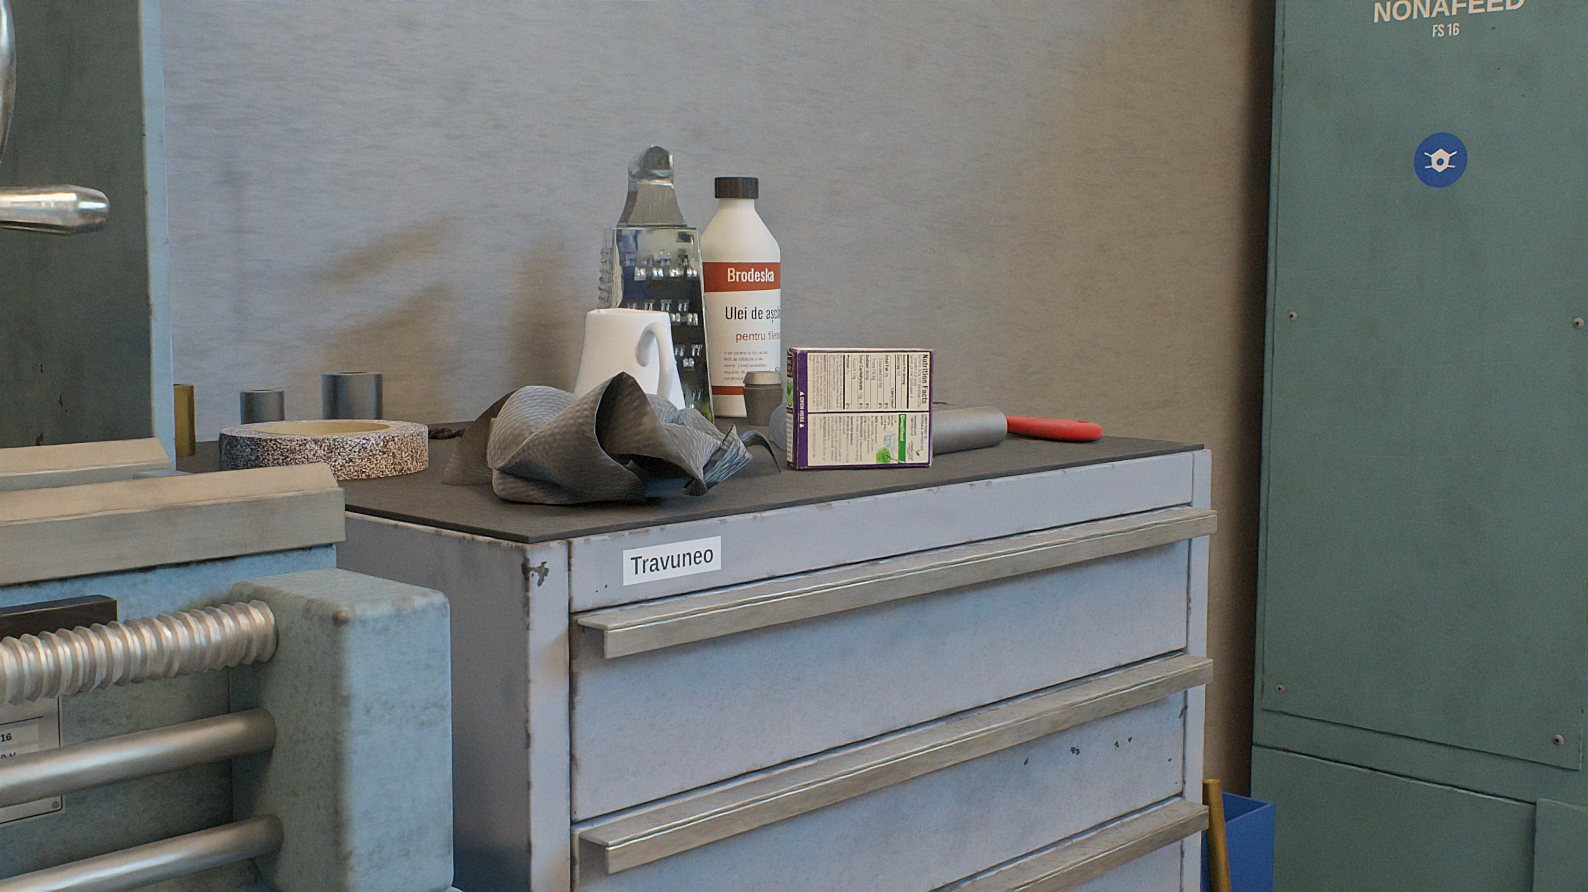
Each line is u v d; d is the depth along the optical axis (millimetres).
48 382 938
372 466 1030
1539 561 1989
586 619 839
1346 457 2138
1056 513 1116
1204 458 1240
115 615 641
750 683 929
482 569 841
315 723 640
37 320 942
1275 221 2183
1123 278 2082
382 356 1363
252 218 1277
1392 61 2065
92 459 792
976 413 1194
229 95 1257
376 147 1346
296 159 1298
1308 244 2152
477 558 843
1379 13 2072
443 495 960
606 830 853
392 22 1348
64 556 635
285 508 697
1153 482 1195
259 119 1275
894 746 1002
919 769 1001
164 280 861
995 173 1893
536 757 829
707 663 905
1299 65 2145
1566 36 1930
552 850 841
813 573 960
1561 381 1959
